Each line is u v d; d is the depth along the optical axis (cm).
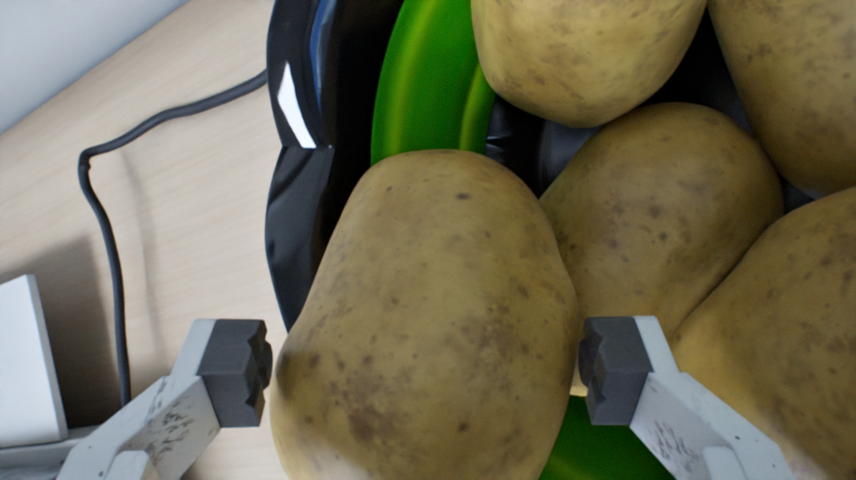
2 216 49.6
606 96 15.3
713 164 15.4
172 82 37.3
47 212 46.0
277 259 18.8
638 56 14.2
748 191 15.7
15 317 40.8
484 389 12.0
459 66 22.2
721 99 21.1
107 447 10.5
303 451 12.8
